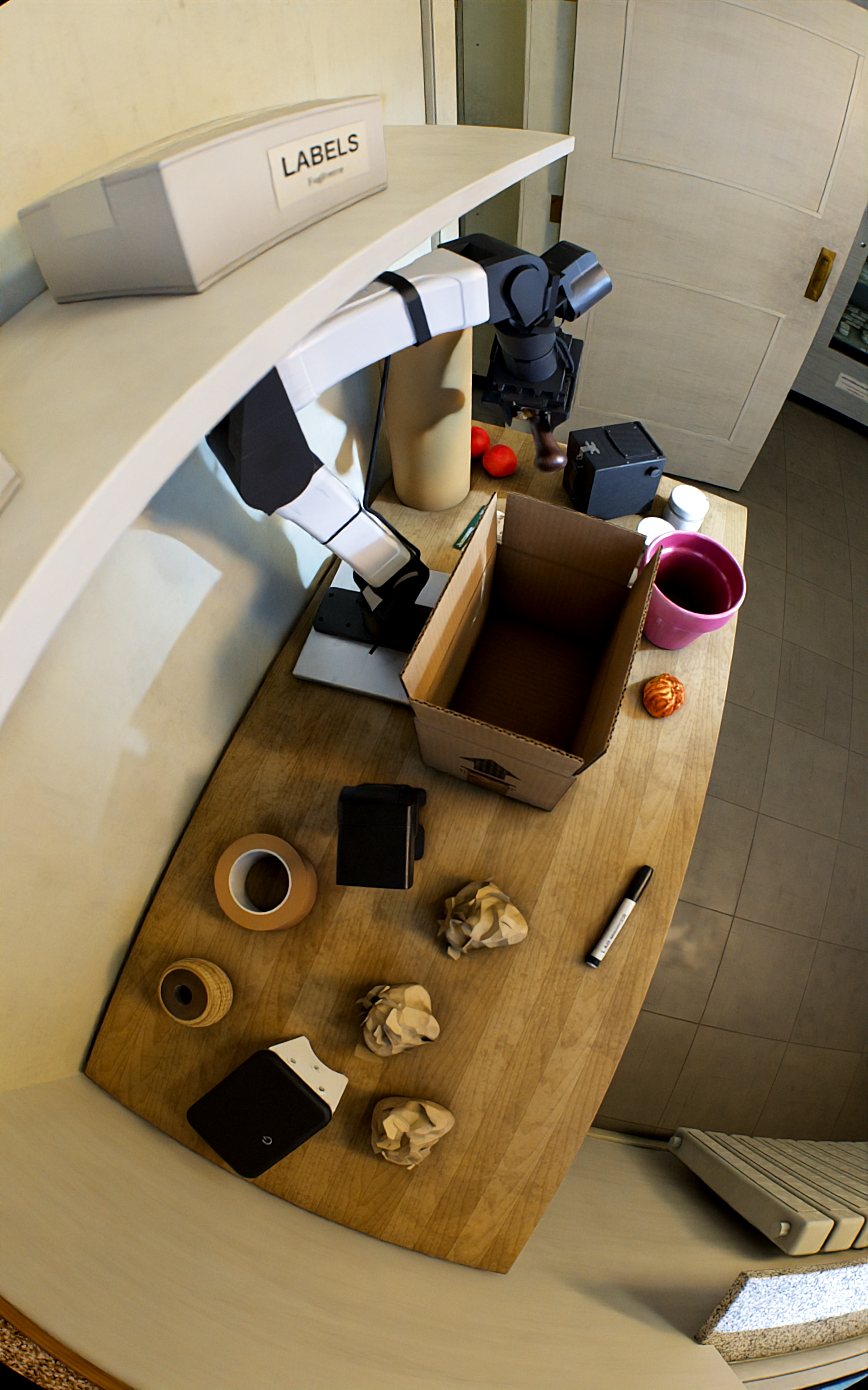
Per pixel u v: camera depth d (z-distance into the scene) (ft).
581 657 2.384
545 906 1.963
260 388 1.024
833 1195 1.665
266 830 2.106
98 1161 1.152
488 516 1.797
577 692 2.314
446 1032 1.768
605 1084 1.649
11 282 0.667
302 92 0.974
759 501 6.611
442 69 1.348
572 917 1.940
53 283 0.632
